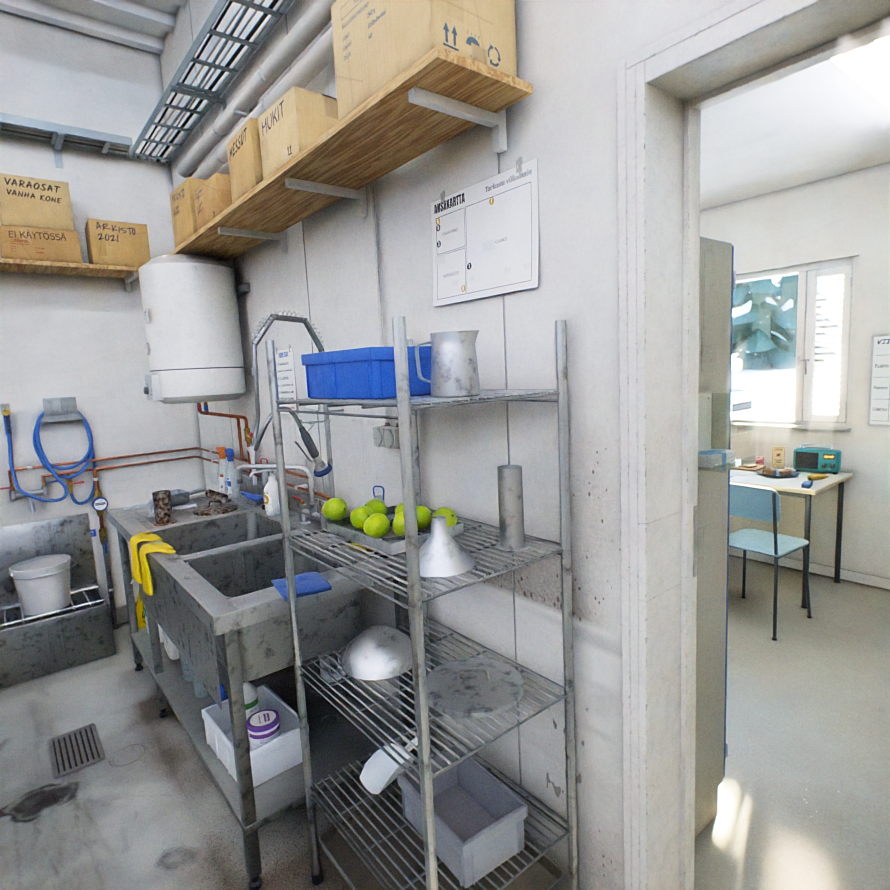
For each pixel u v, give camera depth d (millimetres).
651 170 1144
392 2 1228
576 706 1462
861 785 1984
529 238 1391
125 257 3251
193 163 3044
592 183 1239
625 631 1300
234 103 2462
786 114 2583
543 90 1311
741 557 4274
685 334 1257
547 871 1559
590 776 1453
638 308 1176
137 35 3364
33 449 3293
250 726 1889
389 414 1985
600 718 1404
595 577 1364
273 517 2617
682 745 1388
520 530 1359
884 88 2232
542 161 1337
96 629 3162
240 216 2156
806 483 3302
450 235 1619
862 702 2449
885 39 1821
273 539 2266
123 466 3546
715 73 1084
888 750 2150
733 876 1662
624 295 1198
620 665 1337
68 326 3357
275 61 2125
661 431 1237
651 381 1198
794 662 2792
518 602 1586
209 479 3812
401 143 1542
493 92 1281
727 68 1067
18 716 2659
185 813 2010
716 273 1627
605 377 1273
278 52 2089
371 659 1538
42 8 3079
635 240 1163
